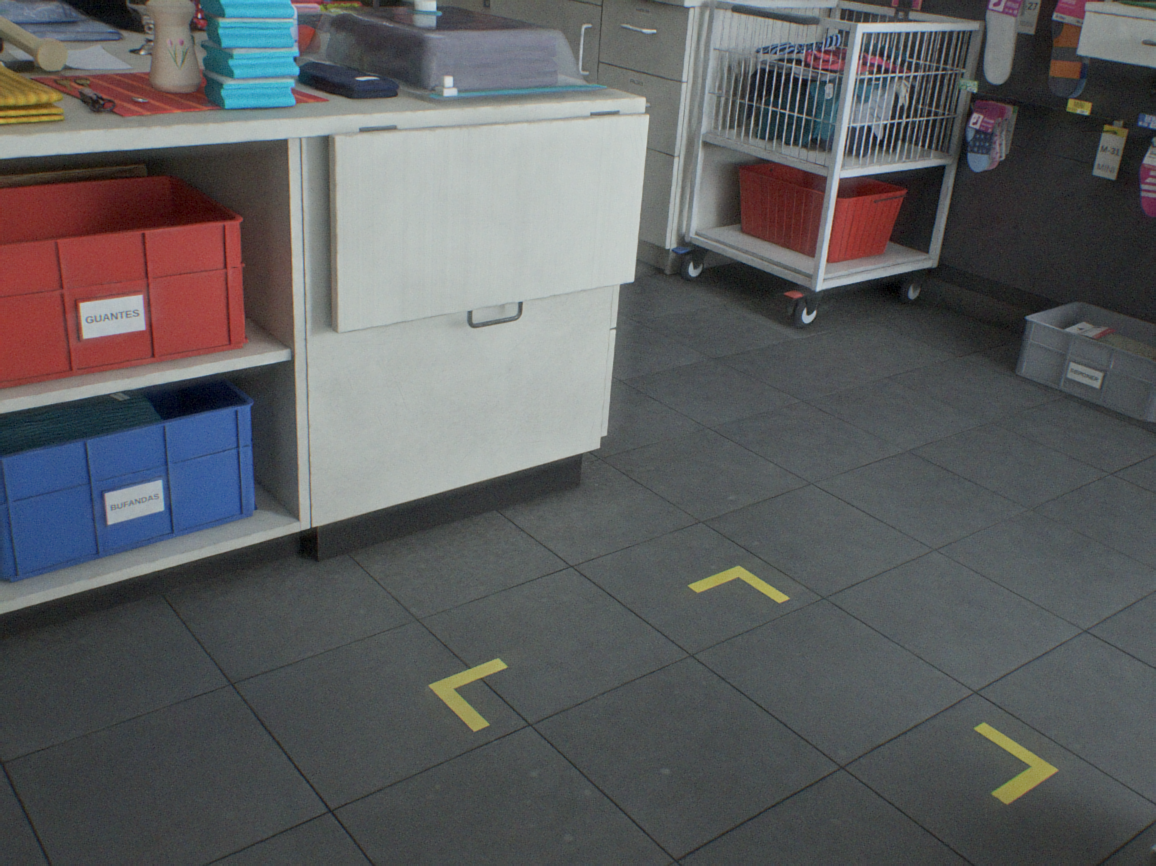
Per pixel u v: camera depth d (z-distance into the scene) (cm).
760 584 201.7
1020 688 179.9
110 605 181.8
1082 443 265.8
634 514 221.1
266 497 199.3
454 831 145.0
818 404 275.5
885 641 188.9
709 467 241.4
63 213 185.2
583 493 227.3
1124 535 227.3
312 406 186.4
